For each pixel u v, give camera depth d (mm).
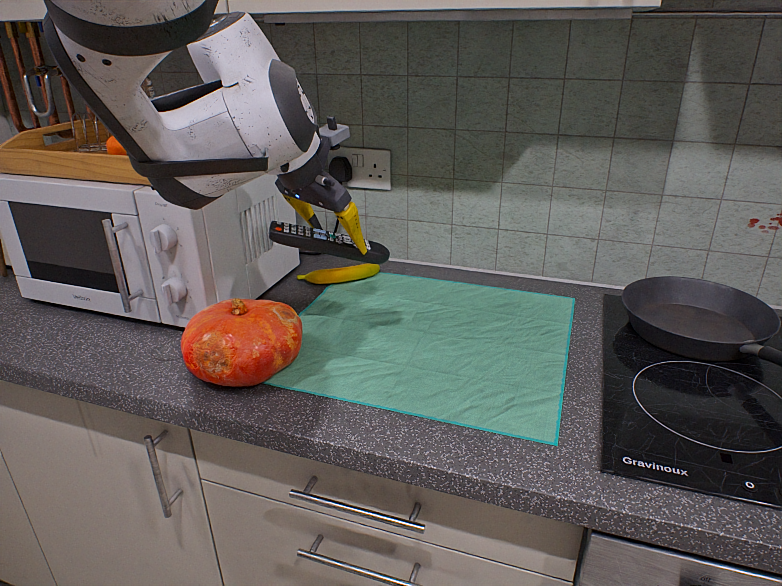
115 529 1085
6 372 912
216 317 830
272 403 804
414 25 1056
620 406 779
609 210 1079
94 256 990
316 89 1174
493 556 771
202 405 801
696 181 1007
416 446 719
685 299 1044
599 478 664
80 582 1237
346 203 732
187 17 368
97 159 919
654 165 1019
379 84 1125
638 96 981
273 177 1083
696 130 973
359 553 865
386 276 1200
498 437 733
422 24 1051
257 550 953
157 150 507
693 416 757
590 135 1034
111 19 343
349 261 1280
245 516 923
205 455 891
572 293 1118
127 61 385
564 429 746
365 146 1191
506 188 1128
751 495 628
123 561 1129
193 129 538
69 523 1139
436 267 1244
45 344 959
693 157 992
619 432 730
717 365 868
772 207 983
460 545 783
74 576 1235
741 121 945
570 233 1123
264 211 1076
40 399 983
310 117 579
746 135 951
